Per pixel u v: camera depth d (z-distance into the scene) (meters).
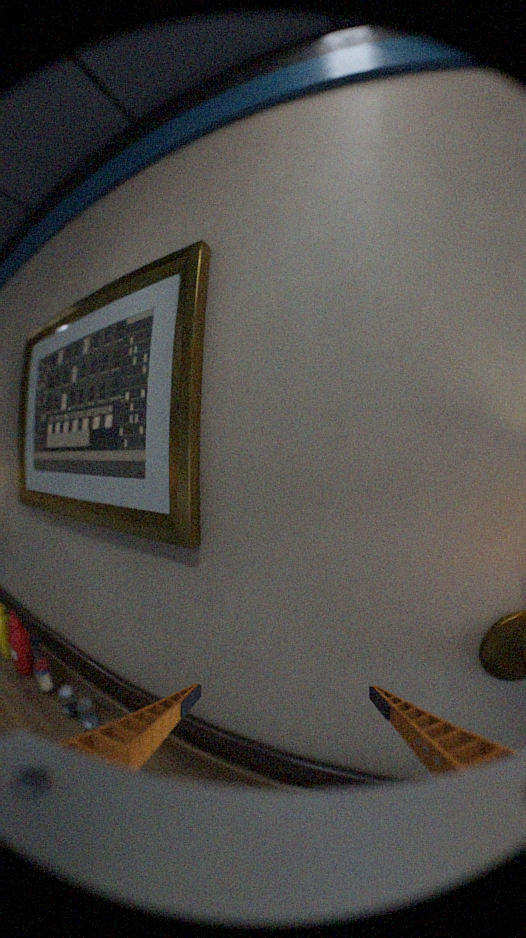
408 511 0.285
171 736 0.419
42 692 0.489
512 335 0.231
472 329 0.249
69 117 0.394
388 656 0.292
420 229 0.259
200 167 0.384
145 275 0.397
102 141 0.500
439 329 0.263
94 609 0.512
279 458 0.341
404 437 0.285
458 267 0.247
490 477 0.249
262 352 0.346
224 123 0.358
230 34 0.259
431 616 0.273
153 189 0.432
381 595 0.296
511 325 0.231
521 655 0.215
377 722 0.294
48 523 0.573
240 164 0.351
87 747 0.059
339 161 0.288
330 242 0.304
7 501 0.689
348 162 0.284
